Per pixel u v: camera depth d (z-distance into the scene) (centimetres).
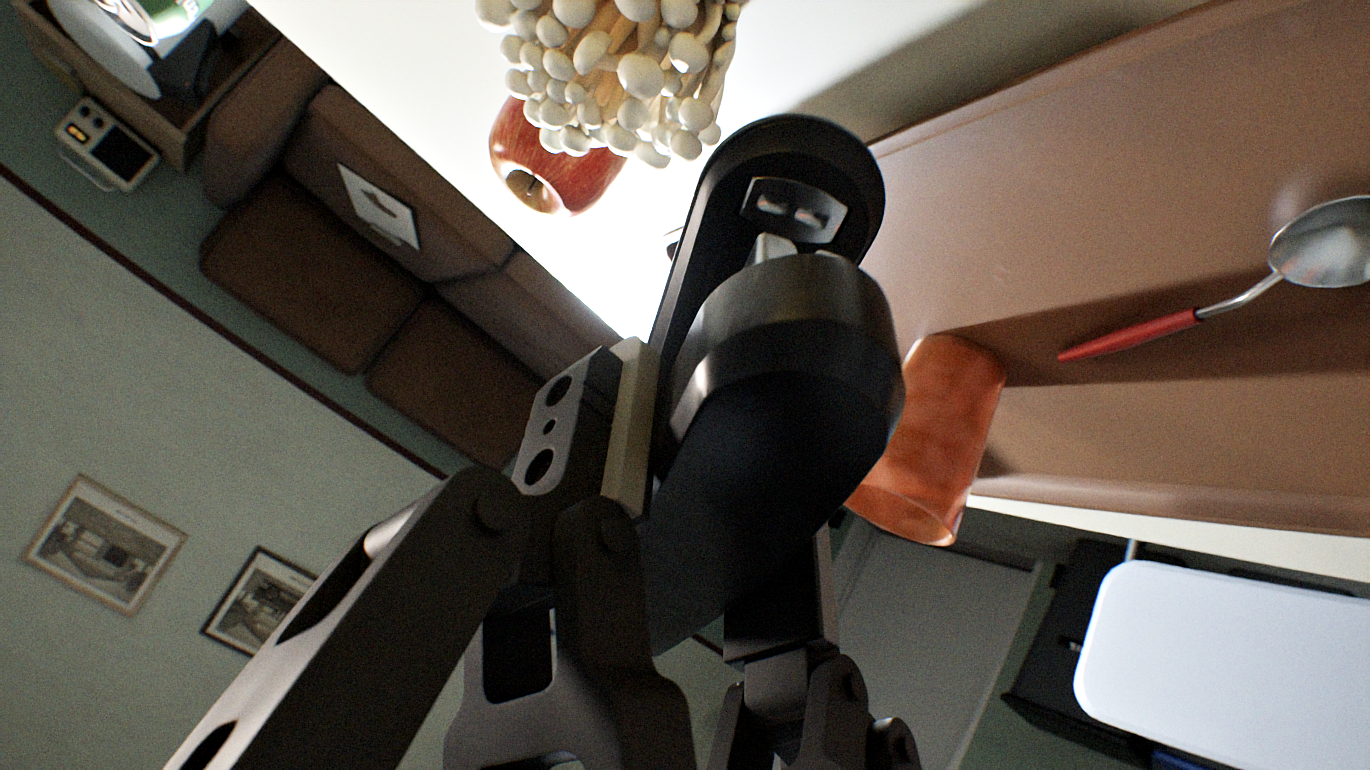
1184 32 18.3
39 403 186.1
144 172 188.1
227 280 195.2
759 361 8.8
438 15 40.2
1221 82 20.3
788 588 13.5
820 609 12.9
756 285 9.4
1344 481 31.7
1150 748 197.7
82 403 192.8
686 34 24.8
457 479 7.9
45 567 186.8
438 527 7.4
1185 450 37.5
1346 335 25.0
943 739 269.7
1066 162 26.4
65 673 191.1
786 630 13.0
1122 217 27.1
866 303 9.2
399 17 42.4
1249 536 41.6
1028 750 232.2
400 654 6.5
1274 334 27.3
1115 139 24.3
